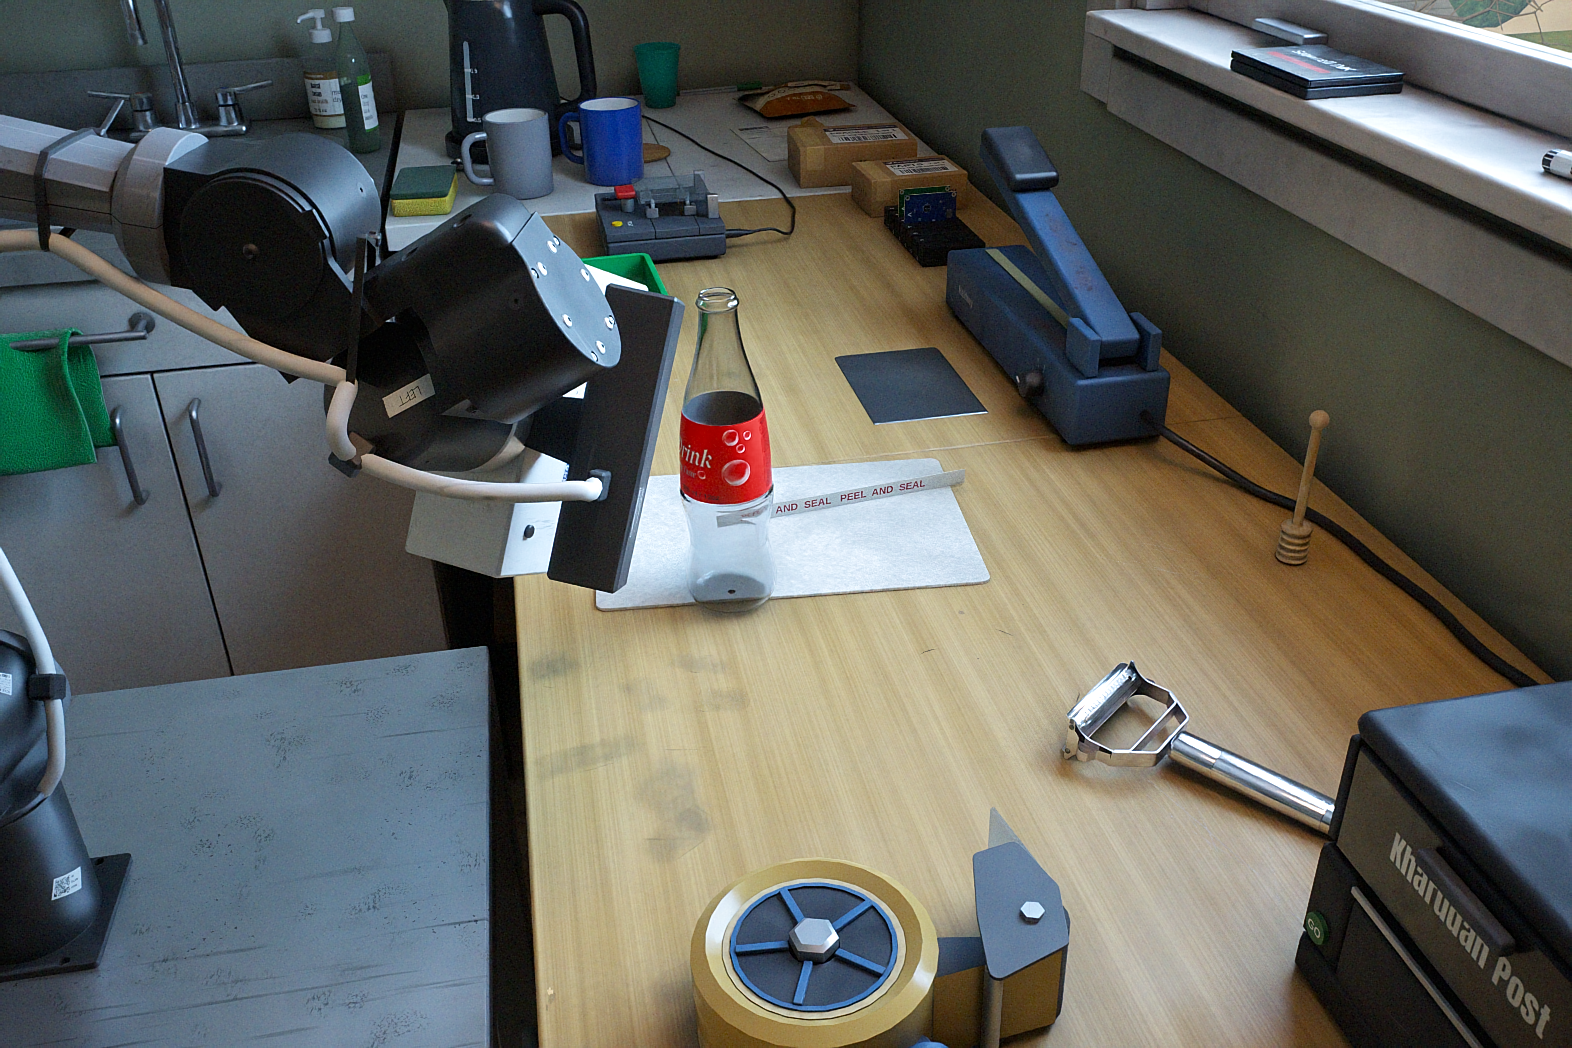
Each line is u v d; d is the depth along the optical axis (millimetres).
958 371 1216
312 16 1995
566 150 1788
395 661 886
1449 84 918
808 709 793
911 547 946
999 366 1223
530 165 1693
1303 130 1024
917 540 954
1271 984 611
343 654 1928
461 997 645
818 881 599
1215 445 1078
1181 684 806
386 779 784
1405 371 936
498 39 1805
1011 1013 574
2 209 480
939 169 1630
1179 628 857
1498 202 757
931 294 1388
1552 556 818
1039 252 1139
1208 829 698
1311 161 990
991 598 891
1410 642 838
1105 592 895
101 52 2060
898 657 836
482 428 534
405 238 1640
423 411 507
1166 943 633
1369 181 925
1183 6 1259
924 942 561
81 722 837
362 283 478
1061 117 1471
